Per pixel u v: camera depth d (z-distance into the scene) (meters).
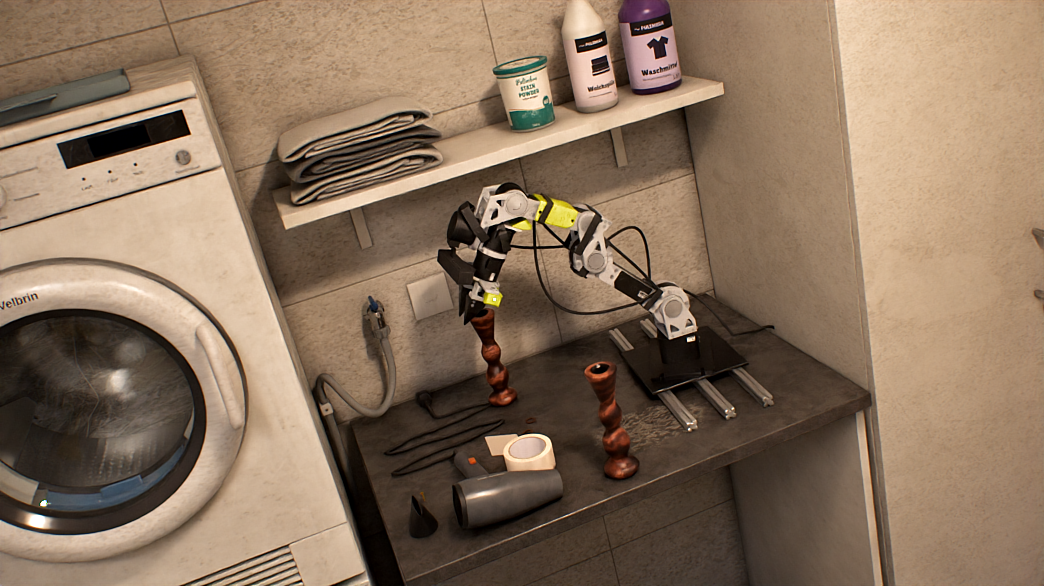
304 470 1.486
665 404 1.855
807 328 1.930
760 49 1.760
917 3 1.561
